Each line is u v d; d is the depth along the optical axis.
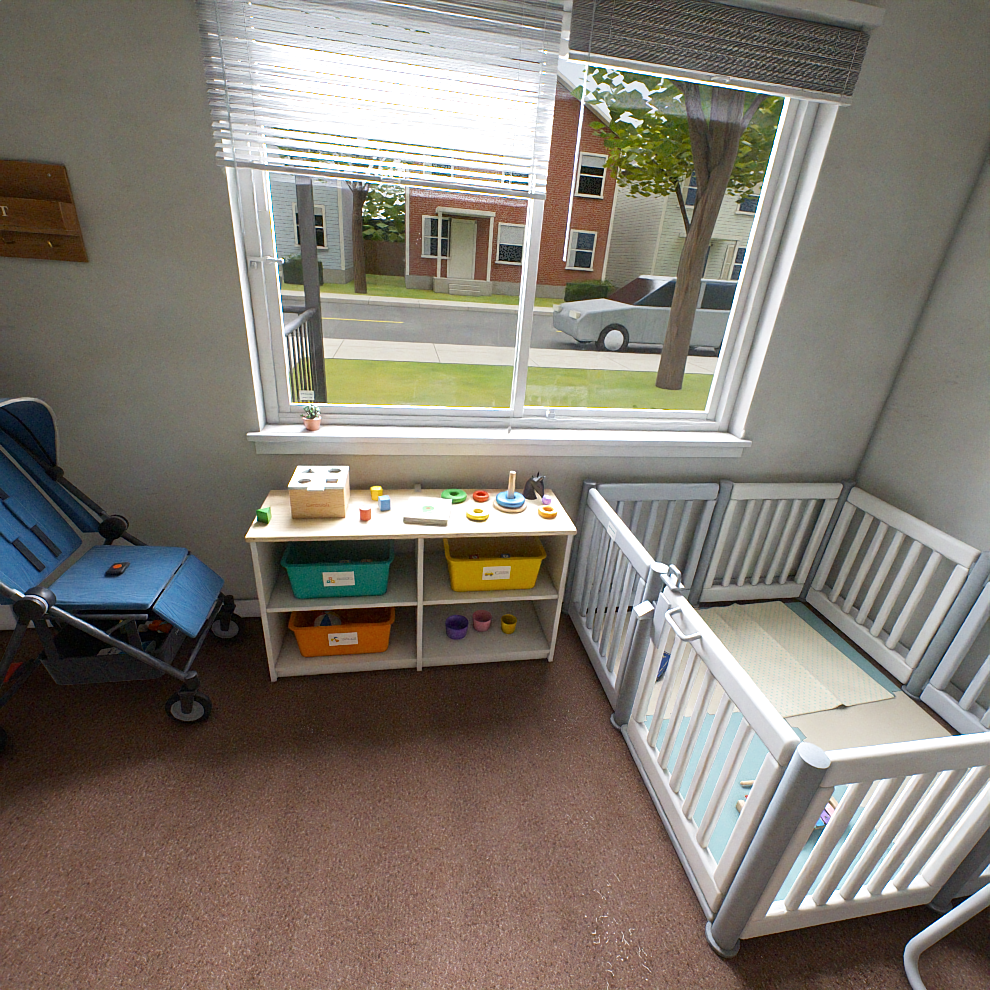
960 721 1.775
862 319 1.979
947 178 1.798
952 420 1.903
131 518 1.817
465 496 1.844
